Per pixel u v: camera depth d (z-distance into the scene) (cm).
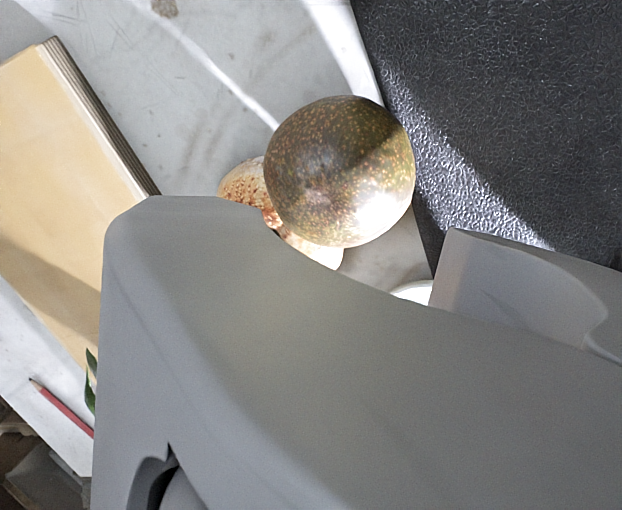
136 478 7.3
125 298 7.2
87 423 65.8
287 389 5.4
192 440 5.5
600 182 31.2
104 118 38.4
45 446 269.1
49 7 35.4
